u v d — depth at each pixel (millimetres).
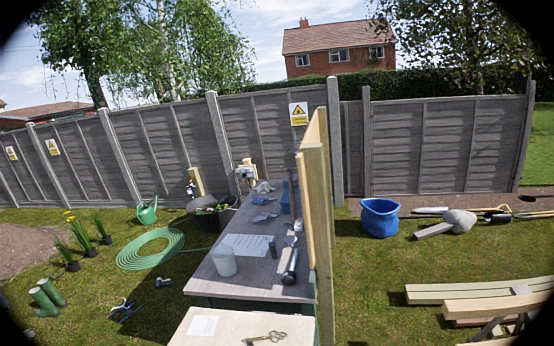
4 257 2735
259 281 1199
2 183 4631
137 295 2248
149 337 1792
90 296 2258
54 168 4179
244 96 3051
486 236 2435
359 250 2522
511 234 2387
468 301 1001
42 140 3953
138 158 3748
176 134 3457
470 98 2799
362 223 2828
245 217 1821
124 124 3530
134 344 1732
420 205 3224
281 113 3082
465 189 3298
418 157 3247
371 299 1937
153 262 2702
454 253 2278
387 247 2525
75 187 4282
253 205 1991
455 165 3203
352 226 2968
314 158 847
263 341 888
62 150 3962
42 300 1908
